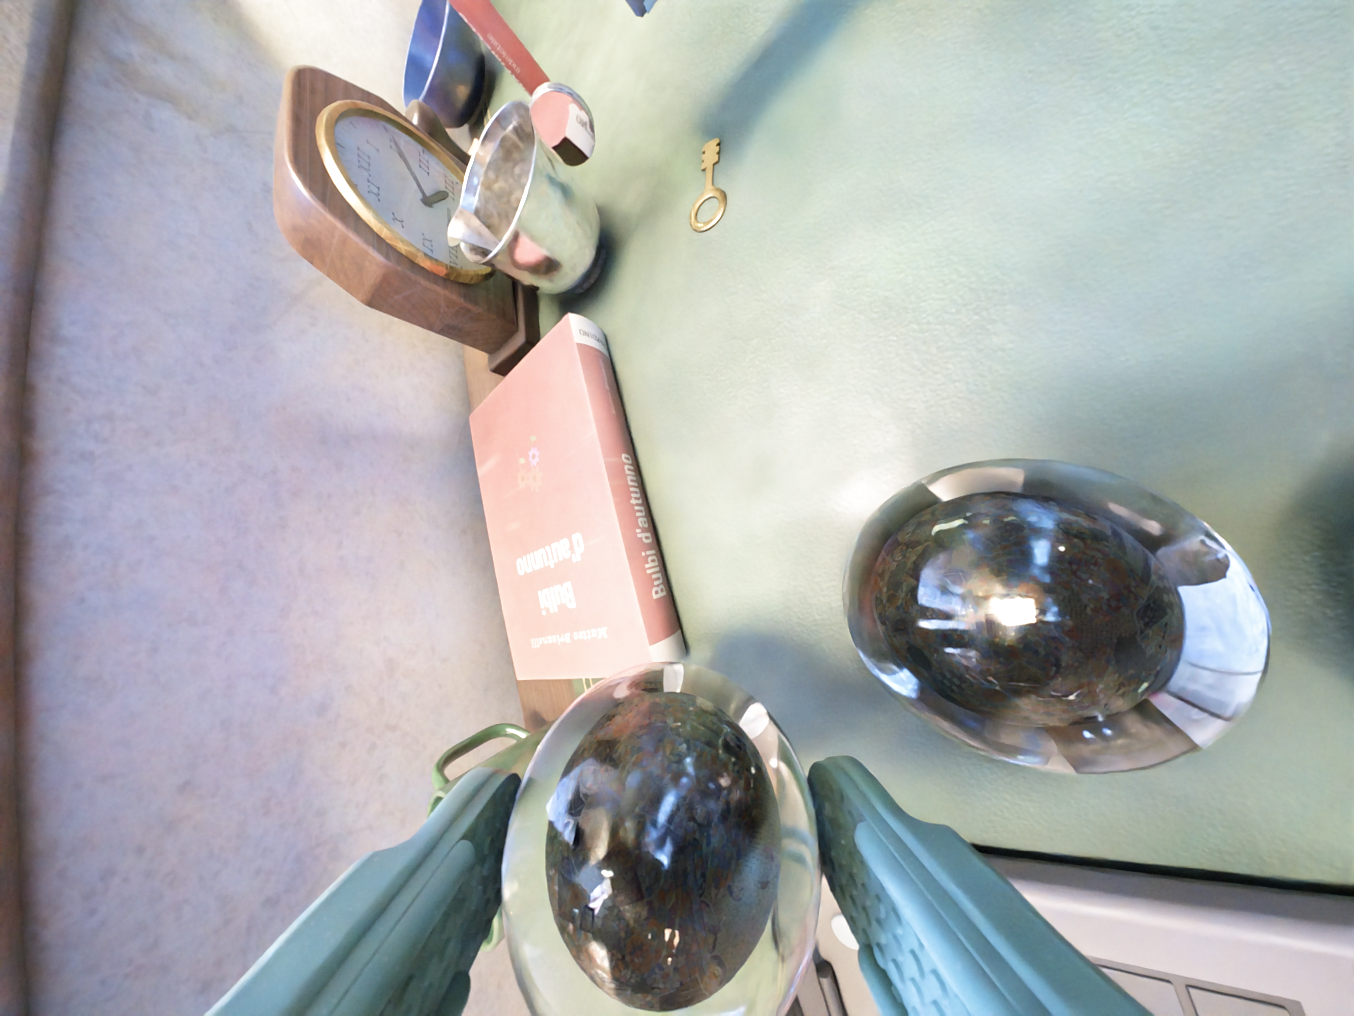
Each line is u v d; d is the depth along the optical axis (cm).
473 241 19.9
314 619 20.3
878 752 13.4
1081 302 9.7
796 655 15.2
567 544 19.3
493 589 31.0
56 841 11.8
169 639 15.5
